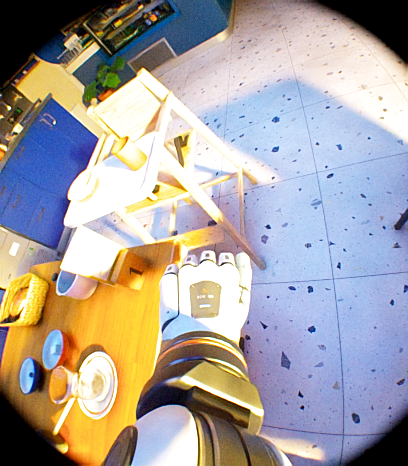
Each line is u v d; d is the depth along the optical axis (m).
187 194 0.790
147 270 0.449
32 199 1.985
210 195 1.537
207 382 0.107
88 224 2.220
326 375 0.815
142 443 0.068
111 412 0.351
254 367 0.956
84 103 3.285
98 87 3.322
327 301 0.928
